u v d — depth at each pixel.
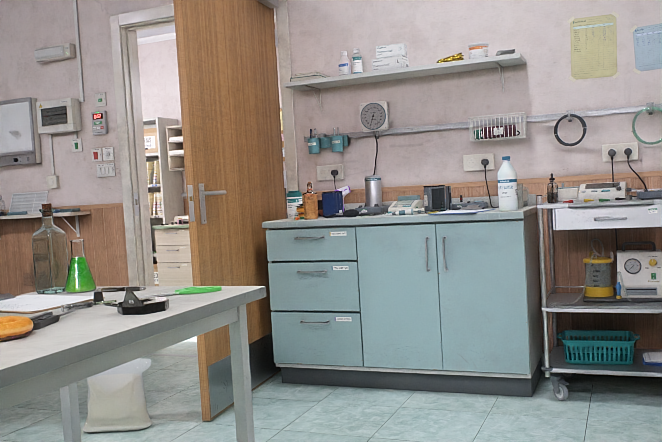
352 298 3.480
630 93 3.405
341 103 3.981
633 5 3.375
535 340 3.383
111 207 4.643
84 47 4.650
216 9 3.383
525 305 3.160
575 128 3.512
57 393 3.801
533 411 3.044
